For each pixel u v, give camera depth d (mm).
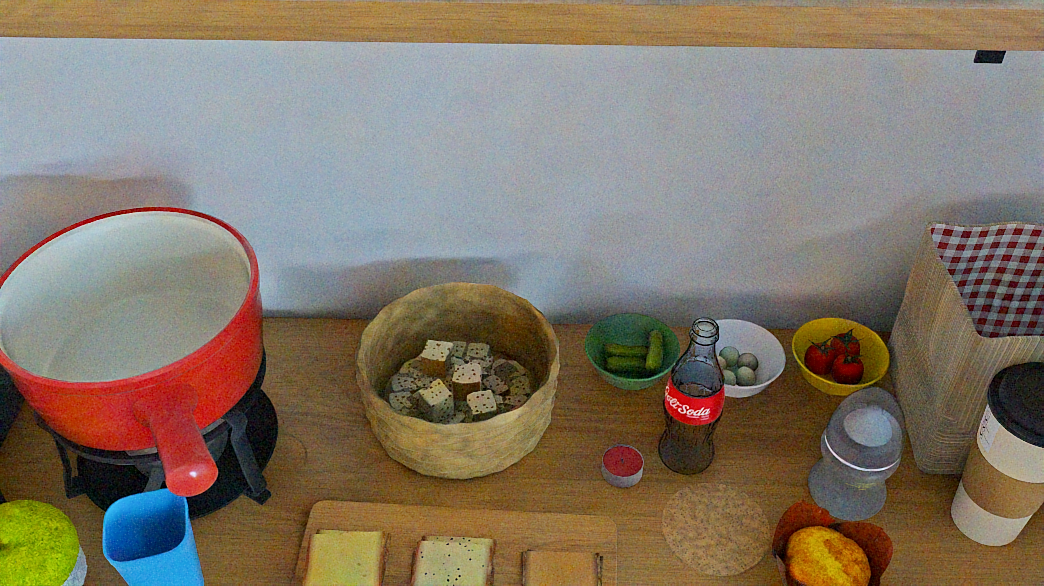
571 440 985
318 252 1068
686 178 984
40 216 1051
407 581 857
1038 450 792
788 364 1054
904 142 945
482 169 987
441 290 1020
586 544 882
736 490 935
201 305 947
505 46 896
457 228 1038
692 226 1023
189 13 632
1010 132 933
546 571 852
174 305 947
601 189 997
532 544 882
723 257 1049
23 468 966
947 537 902
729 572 874
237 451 889
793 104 923
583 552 876
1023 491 830
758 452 972
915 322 973
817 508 859
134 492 935
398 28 633
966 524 895
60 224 1057
